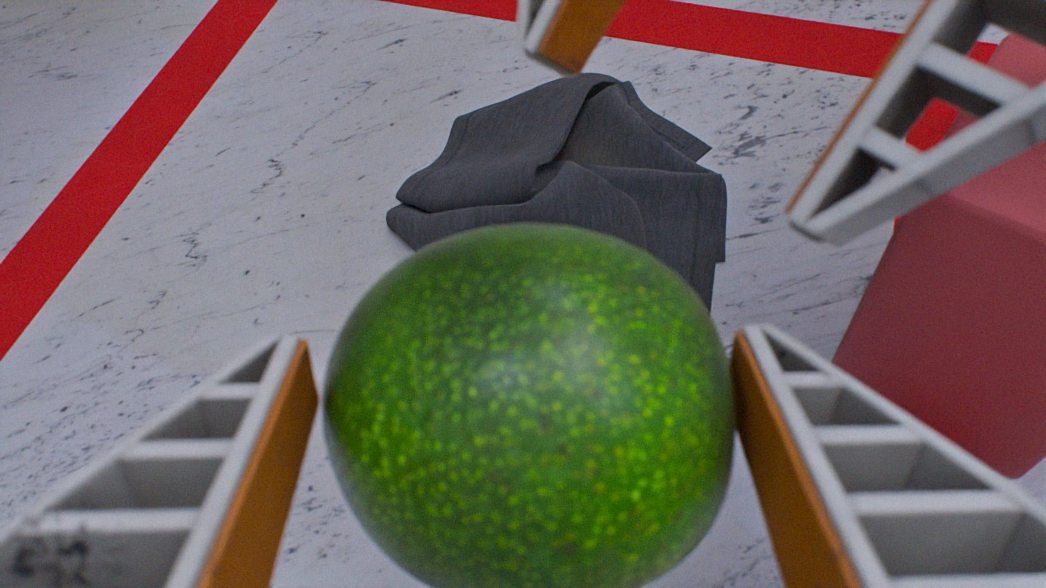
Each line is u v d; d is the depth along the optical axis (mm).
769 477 98
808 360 105
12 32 507
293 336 111
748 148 400
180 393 352
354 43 472
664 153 383
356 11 488
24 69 485
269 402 98
